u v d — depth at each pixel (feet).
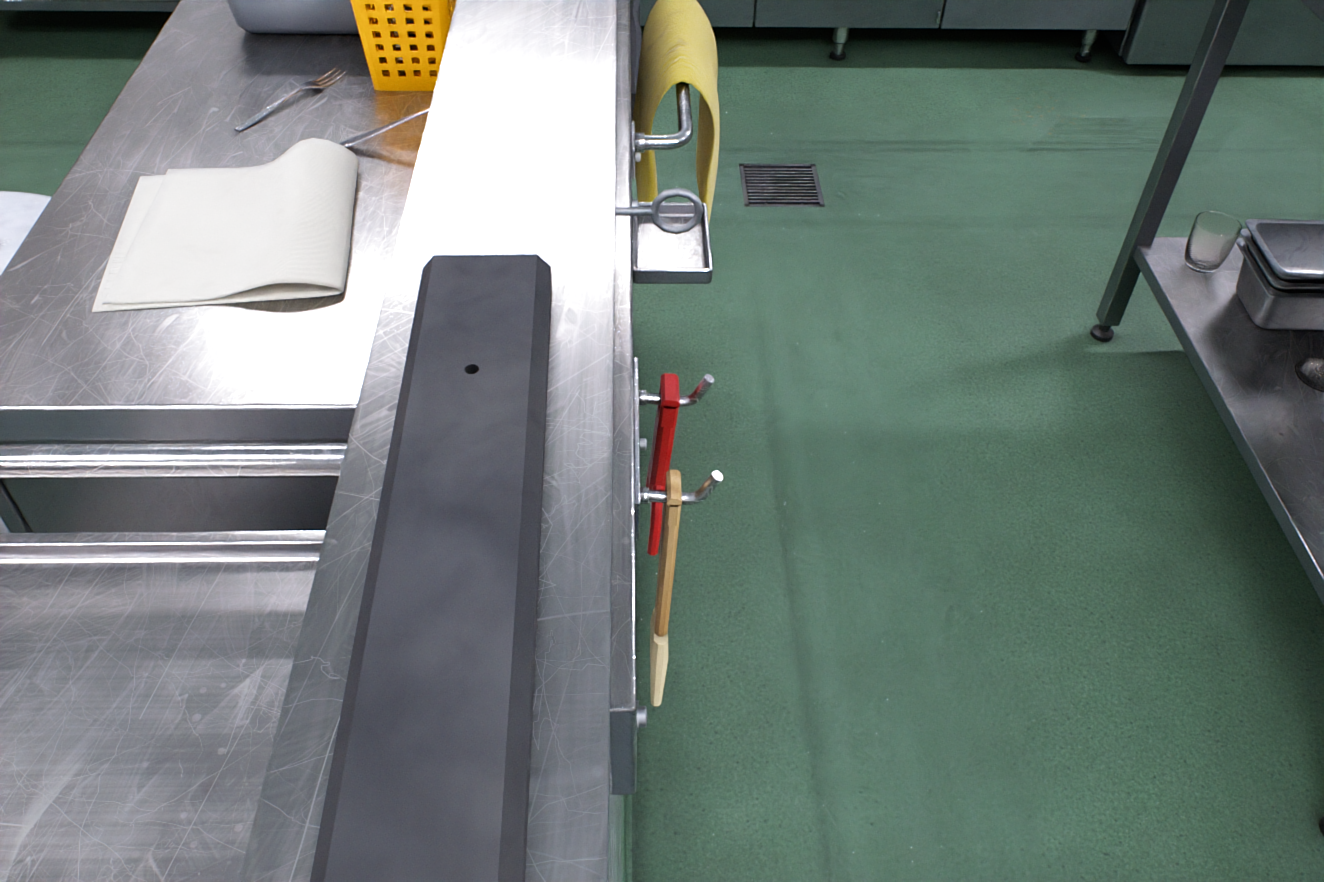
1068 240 8.657
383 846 1.026
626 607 1.695
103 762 2.343
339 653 1.242
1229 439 7.123
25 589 2.656
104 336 3.116
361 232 3.496
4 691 2.459
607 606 1.295
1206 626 6.082
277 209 3.434
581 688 1.217
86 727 2.400
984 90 10.349
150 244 3.399
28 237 3.441
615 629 1.666
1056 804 5.326
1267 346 6.513
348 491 1.414
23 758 2.346
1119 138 9.778
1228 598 6.221
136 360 3.048
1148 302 8.120
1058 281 8.278
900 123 9.885
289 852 1.080
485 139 2.029
